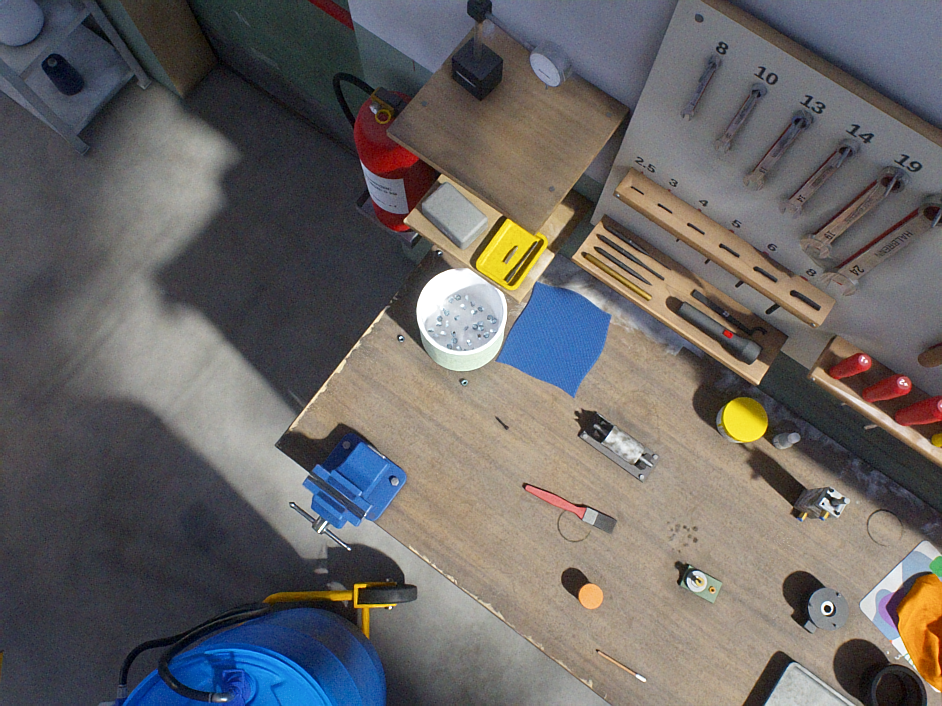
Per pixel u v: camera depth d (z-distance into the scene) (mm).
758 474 1686
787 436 1644
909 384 1139
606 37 1058
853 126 867
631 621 1614
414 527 1657
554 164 1135
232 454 2587
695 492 1676
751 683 1587
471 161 1136
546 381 1731
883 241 976
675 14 896
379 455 1627
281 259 2748
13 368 2653
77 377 2646
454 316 1754
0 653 1601
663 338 1756
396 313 1768
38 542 2518
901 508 1670
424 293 1610
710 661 1596
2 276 2730
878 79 831
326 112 2658
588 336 1756
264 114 2881
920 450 1228
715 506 1669
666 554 1646
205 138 2858
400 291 1780
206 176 2822
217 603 2476
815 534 1656
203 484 2564
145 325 2690
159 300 2711
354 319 2698
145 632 2455
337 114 2606
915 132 819
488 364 1741
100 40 2815
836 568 1640
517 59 1176
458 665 2436
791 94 886
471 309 1758
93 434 2601
